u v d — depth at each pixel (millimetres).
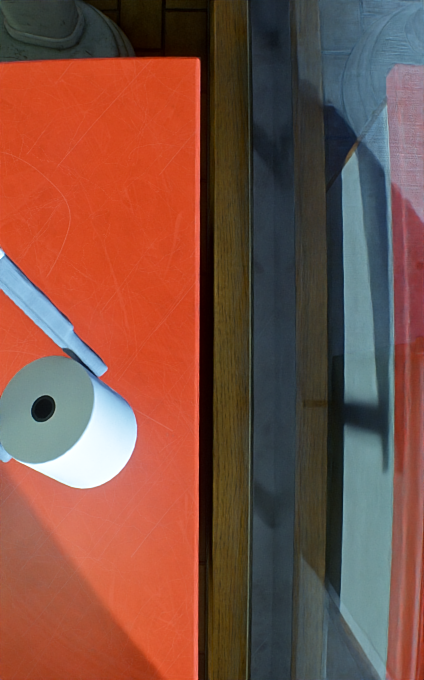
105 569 654
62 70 670
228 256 964
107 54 1421
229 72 973
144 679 651
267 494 910
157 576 654
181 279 663
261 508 909
